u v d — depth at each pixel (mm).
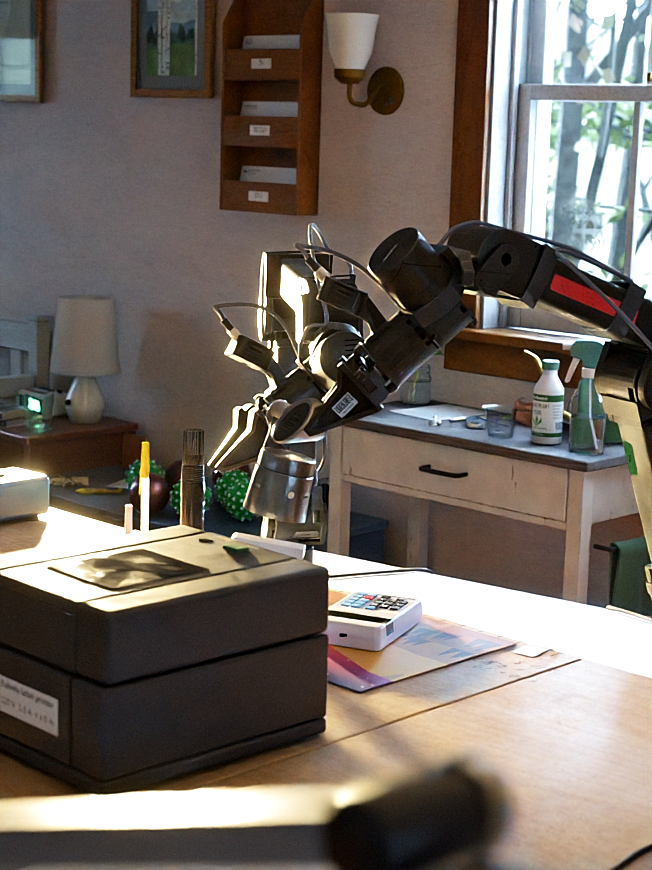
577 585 3382
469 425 3629
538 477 3418
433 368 4025
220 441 4569
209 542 1535
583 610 2276
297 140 4152
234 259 4456
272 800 408
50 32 4885
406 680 1651
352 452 3766
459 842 368
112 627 1309
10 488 2216
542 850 1270
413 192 4010
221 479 4156
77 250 4905
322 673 1475
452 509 4031
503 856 1258
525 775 1417
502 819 376
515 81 3846
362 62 3908
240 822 393
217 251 4498
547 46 3857
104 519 4088
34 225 5033
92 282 4873
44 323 4984
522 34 3859
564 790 1387
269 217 4350
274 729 1445
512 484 3465
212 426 4585
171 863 412
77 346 4621
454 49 3881
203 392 4595
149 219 4673
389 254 1710
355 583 2377
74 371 4627
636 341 1857
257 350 2016
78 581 1393
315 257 2279
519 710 1575
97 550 1495
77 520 2266
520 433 3597
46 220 4990
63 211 4931
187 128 4528
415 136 3988
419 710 1567
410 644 1760
